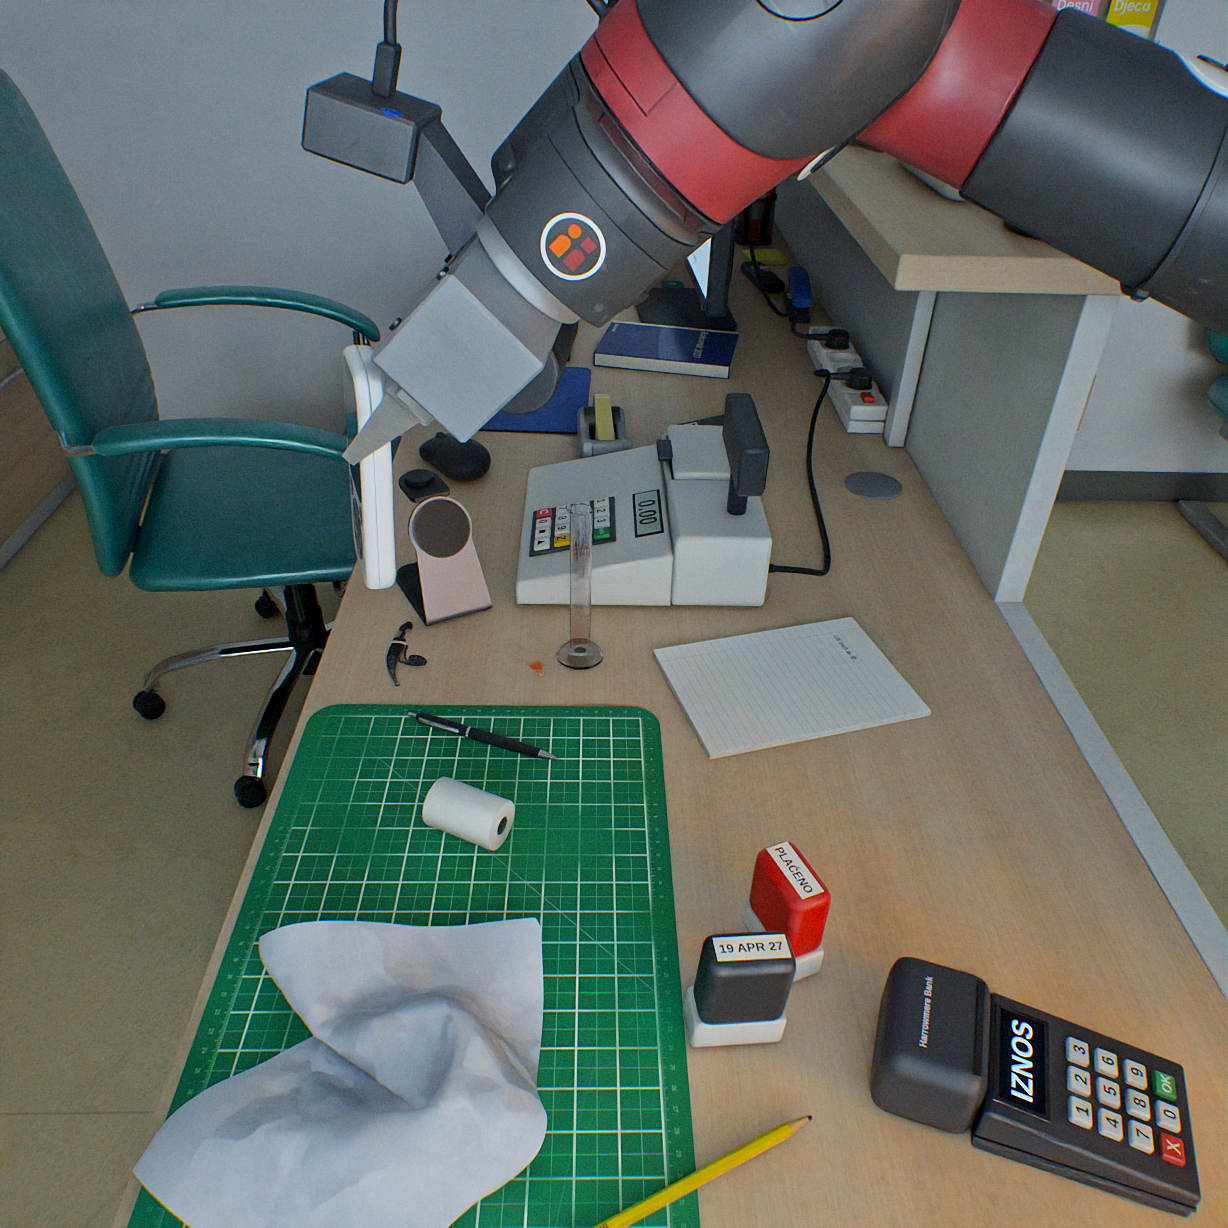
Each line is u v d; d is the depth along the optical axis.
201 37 2.121
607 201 0.335
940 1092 0.551
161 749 1.879
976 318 1.092
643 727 0.850
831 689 0.897
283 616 2.019
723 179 0.358
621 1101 0.583
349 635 0.949
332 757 0.808
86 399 1.421
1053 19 0.436
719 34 0.323
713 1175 0.545
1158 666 2.194
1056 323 0.905
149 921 1.565
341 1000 0.607
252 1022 0.616
